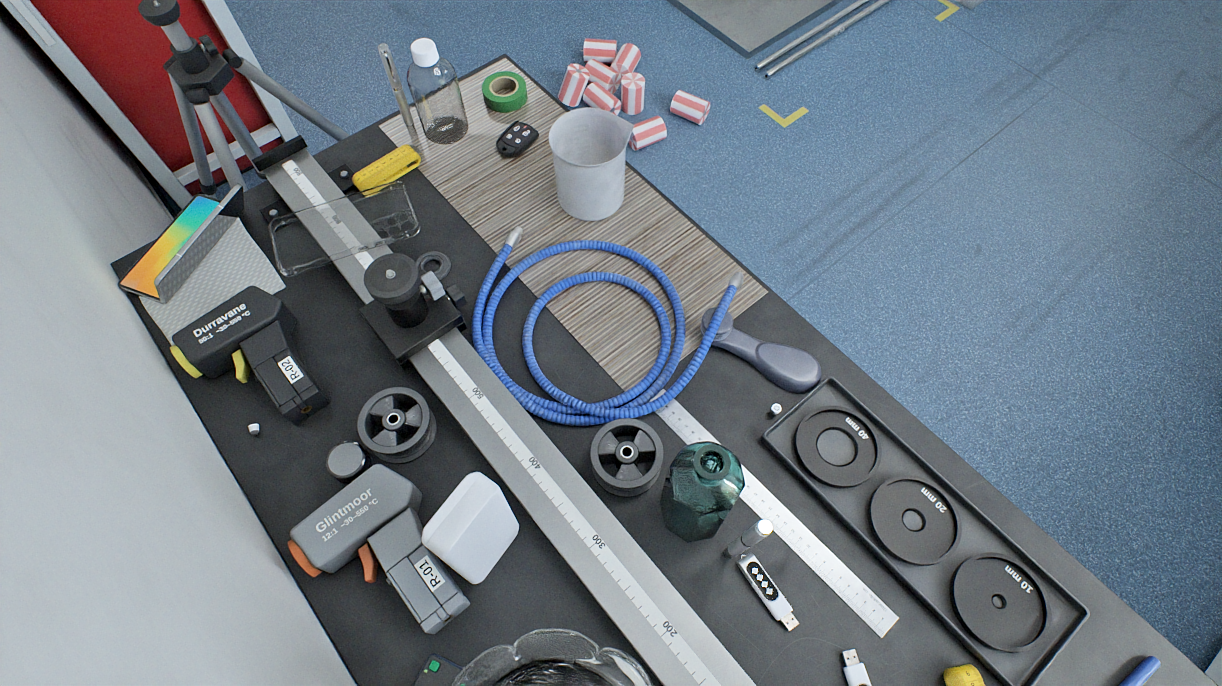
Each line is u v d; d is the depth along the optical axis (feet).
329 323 2.542
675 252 2.696
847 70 7.023
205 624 1.378
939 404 5.235
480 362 2.356
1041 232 6.029
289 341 2.413
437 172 2.893
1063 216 6.116
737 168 6.379
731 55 7.128
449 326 2.385
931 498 2.207
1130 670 1.988
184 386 2.417
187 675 1.188
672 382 2.429
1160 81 6.958
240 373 2.335
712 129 6.618
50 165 2.931
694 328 2.531
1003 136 6.584
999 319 5.600
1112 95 6.858
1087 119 6.696
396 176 2.867
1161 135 6.596
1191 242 5.981
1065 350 5.463
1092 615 2.060
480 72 3.189
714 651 1.921
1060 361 5.416
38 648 0.900
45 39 4.430
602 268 2.659
